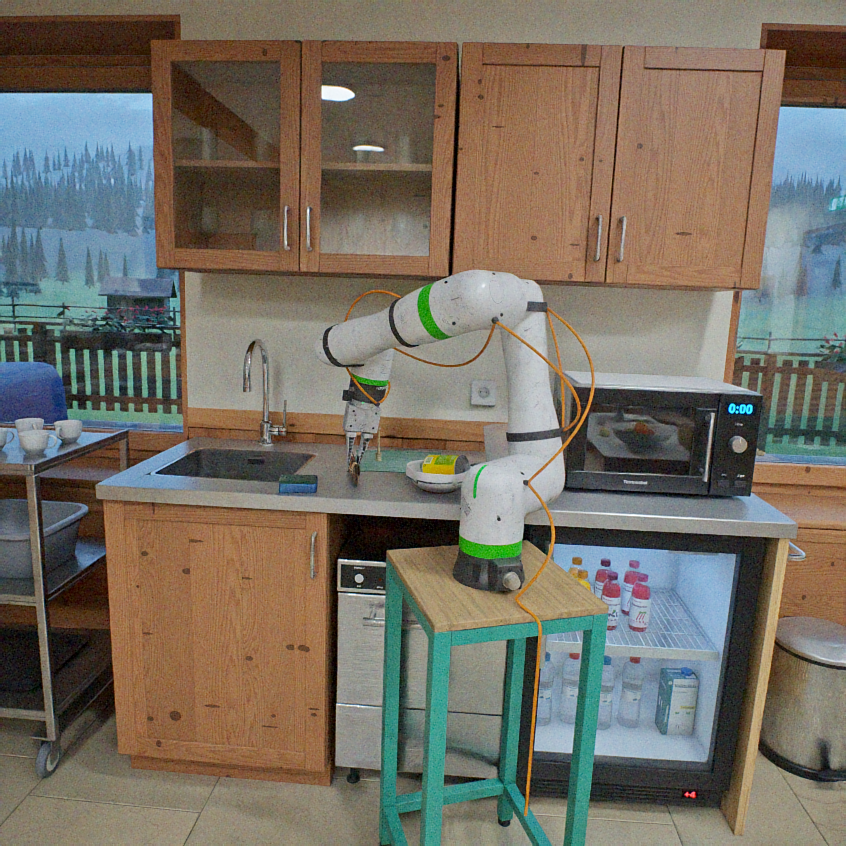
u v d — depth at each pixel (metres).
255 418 2.286
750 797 1.909
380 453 2.037
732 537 1.650
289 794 1.863
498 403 2.228
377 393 1.752
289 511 1.686
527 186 1.802
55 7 2.098
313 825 1.754
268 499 1.656
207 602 1.753
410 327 1.427
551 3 2.000
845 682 1.921
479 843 1.715
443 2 2.020
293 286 2.206
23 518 2.157
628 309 2.145
